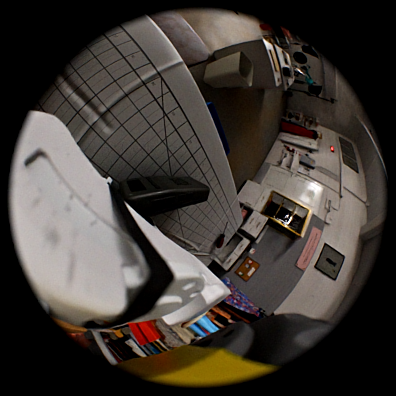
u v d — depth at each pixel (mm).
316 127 2729
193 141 165
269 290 1553
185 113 132
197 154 182
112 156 99
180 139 149
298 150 2771
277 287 1507
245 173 2545
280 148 3145
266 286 1633
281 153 3037
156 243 67
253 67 611
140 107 93
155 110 106
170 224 212
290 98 2888
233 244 2431
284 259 1755
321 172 2056
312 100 2042
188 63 217
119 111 80
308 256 1470
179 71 89
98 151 85
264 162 3170
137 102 87
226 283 1840
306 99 2261
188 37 127
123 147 104
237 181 2421
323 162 2122
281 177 2682
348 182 1378
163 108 110
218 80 783
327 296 669
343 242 1030
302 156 2485
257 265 1957
